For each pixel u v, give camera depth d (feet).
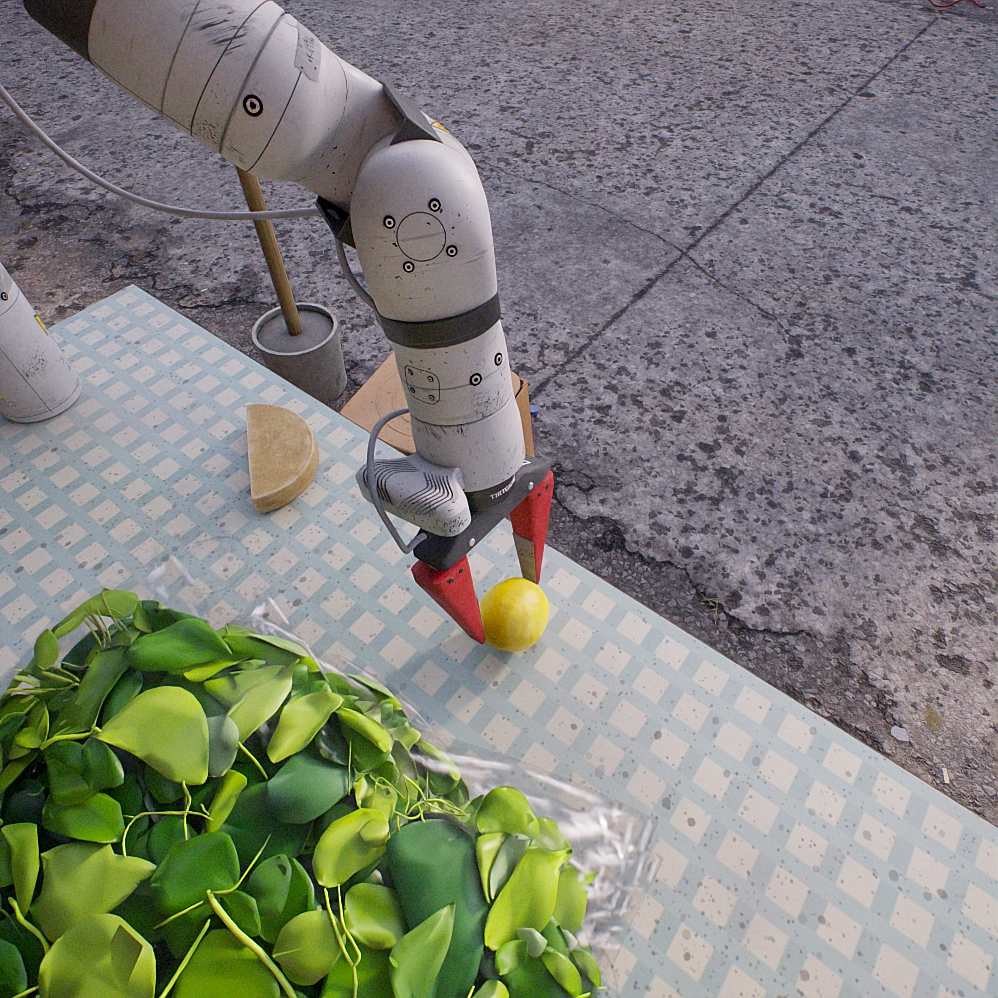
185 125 0.937
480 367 1.217
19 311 2.168
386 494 1.326
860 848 1.540
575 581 1.990
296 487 2.143
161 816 0.888
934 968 1.396
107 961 0.766
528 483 1.591
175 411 2.440
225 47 0.859
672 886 1.492
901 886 1.491
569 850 0.891
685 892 1.484
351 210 1.010
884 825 1.570
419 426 1.327
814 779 1.636
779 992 1.371
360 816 0.889
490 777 1.638
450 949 0.800
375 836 0.854
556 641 1.867
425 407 1.271
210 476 2.245
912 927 1.442
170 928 0.811
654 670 1.814
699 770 1.649
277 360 5.331
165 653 1.020
